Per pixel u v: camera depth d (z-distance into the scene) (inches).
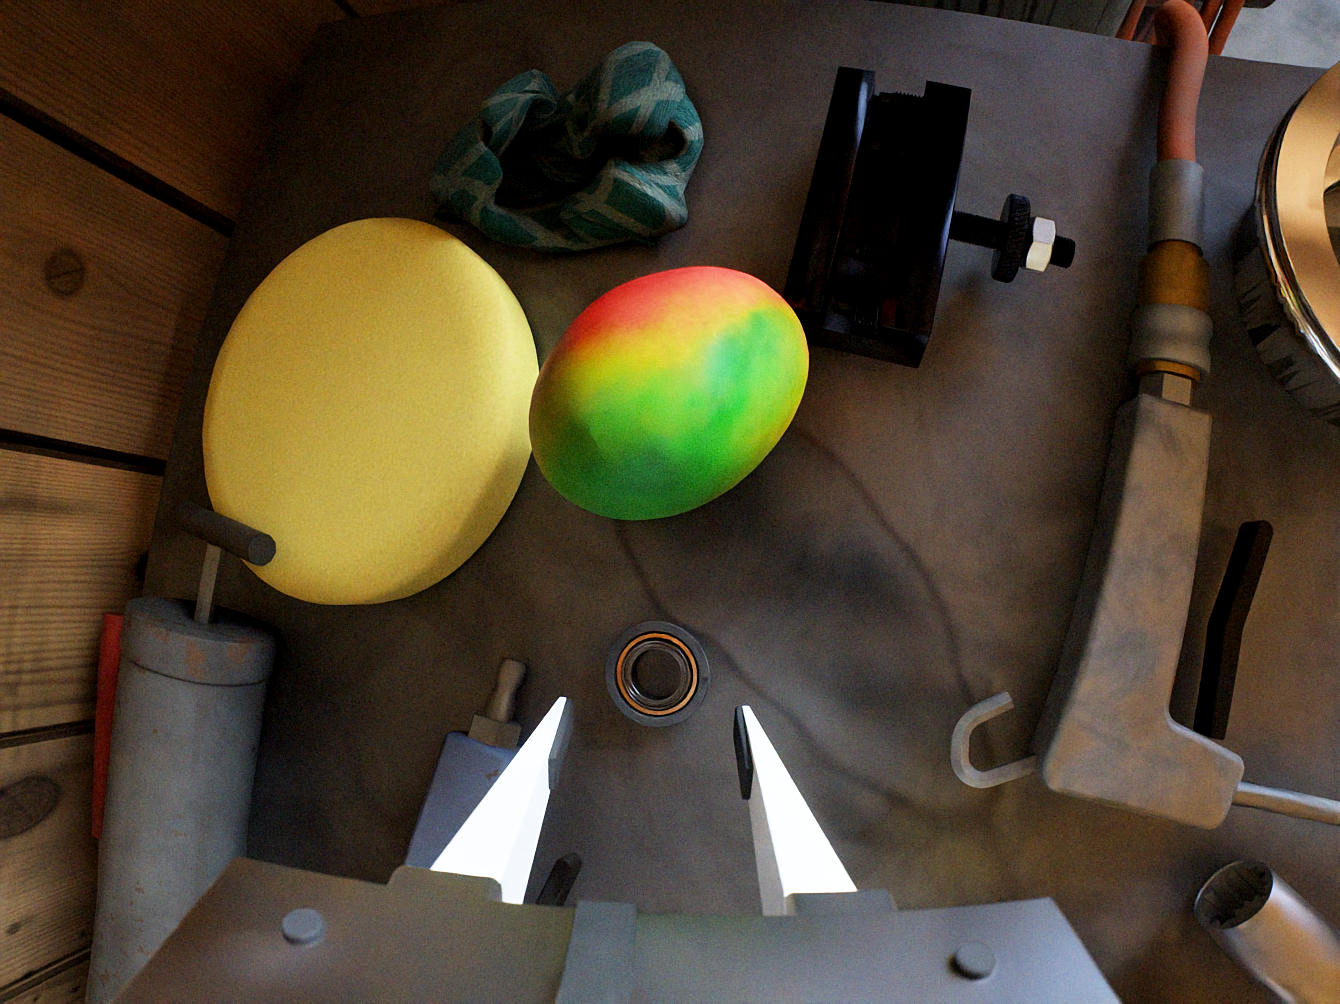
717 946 3.34
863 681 8.47
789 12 9.56
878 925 3.46
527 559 9.72
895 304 7.55
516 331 9.29
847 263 8.25
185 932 2.95
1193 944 6.95
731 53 9.73
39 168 8.97
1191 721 7.33
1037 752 7.39
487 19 10.99
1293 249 5.78
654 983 3.07
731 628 8.94
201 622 9.50
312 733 10.39
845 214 7.97
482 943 3.26
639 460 6.17
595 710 9.28
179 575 11.46
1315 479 7.13
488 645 9.75
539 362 9.96
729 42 9.75
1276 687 7.05
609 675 8.98
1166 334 6.98
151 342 12.07
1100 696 6.93
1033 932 3.27
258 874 3.50
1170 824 7.24
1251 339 7.48
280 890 3.41
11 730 10.21
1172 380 7.03
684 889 8.74
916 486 8.53
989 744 7.99
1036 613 8.01
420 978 2.96
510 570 9.77
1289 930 5.83
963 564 8.30
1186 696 7.38
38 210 9.14
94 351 10.86
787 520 8.90
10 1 7.93
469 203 9.28
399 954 3.10
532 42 10.66
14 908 10.51
